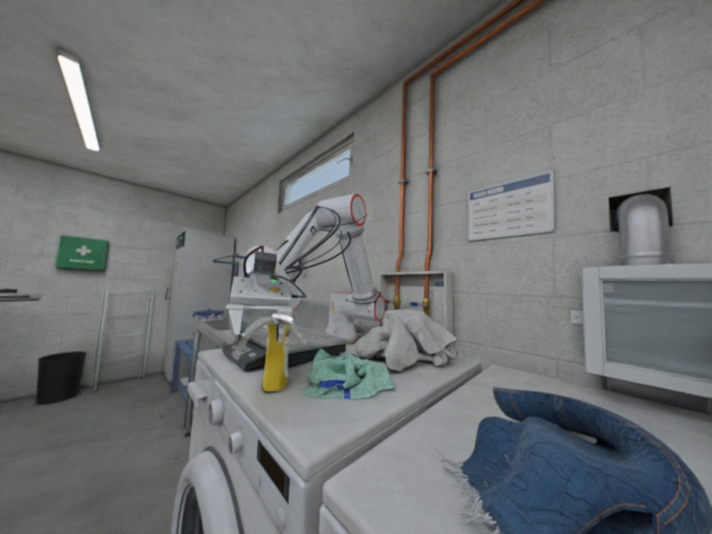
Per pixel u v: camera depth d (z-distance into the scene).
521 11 0.880
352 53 1.195
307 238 0.833
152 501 1.281
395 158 1.300
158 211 3.077
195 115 1.686
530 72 0.872
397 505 0.260
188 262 2.796
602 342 0.547
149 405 2.248
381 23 1.057
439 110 1.128
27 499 1.277
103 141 2.060
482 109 0.984
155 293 3.032
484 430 0.337
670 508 0.182
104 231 2.731
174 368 2.536
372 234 1.378
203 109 1.624
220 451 0.564
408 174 1.228
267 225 2.488
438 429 0.404
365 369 0.560
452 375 0.667
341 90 1.419
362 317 0.986
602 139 0.721
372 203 1.399
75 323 2.561
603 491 0.198
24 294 1.893
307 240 0.834
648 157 0.654
